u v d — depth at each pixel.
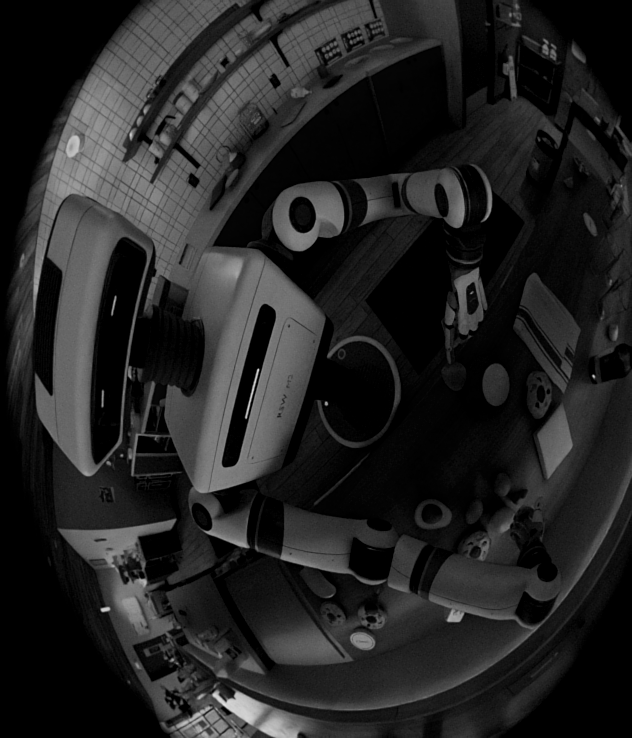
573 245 0.294
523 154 0.969
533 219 0.943
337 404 1.159
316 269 1.700
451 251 0.235
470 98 1.075
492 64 0.660
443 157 1.358
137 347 0.149
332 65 1.002
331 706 0.187
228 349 0.208
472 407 0.406
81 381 0.052
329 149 1.164
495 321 0.432
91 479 0.950
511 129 1.024
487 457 0.393
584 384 0.257
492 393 0.341
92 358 0.064
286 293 0.272
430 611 0.350
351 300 1.516
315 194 0.284
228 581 0.667
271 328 0.260
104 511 0.954
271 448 0.325
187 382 0.213
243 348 0.226
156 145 0.577
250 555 0.550
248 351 0.233
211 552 1.815
